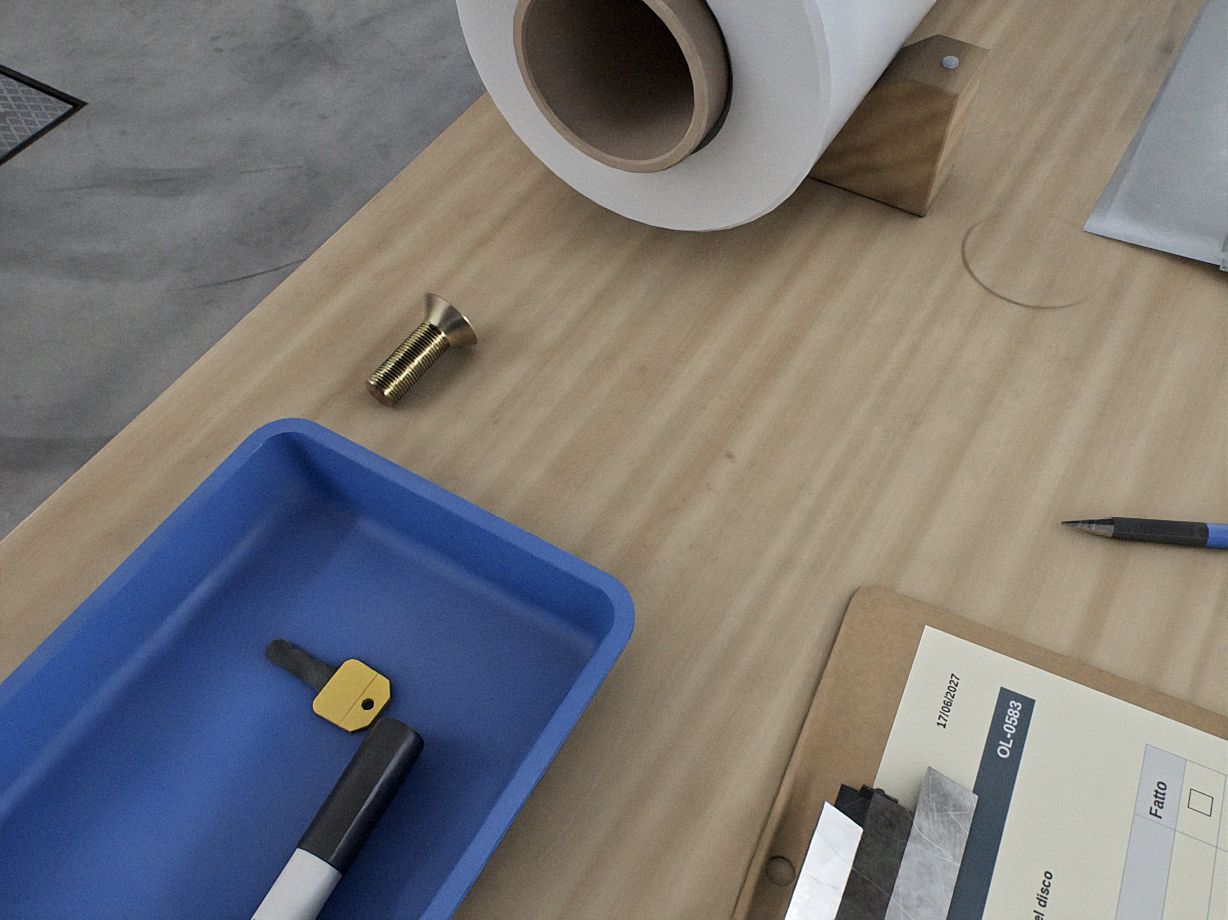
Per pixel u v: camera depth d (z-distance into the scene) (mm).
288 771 373
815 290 507
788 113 407
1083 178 549
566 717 349
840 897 337
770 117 412
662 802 368
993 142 567
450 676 392
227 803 367
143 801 368
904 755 373
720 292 507
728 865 356
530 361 484
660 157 437
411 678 392
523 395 472
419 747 365
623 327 495
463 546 407
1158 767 370
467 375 479
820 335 490
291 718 384
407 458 453
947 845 353
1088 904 345
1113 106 582
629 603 373
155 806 367
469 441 458
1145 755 373
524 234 532
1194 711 382
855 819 360
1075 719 380
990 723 380
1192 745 375
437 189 552
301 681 392
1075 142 566
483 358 485
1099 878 350
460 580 415
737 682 393
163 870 355
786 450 453
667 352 486
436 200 547
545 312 501
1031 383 472
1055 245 522
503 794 335
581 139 454
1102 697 385
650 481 445
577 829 363
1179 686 390
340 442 415
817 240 526
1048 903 345
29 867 356
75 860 357
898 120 502
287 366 484
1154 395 468
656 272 515
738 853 358
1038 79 597
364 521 430
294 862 339
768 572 419
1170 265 513
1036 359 480
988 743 376
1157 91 589
